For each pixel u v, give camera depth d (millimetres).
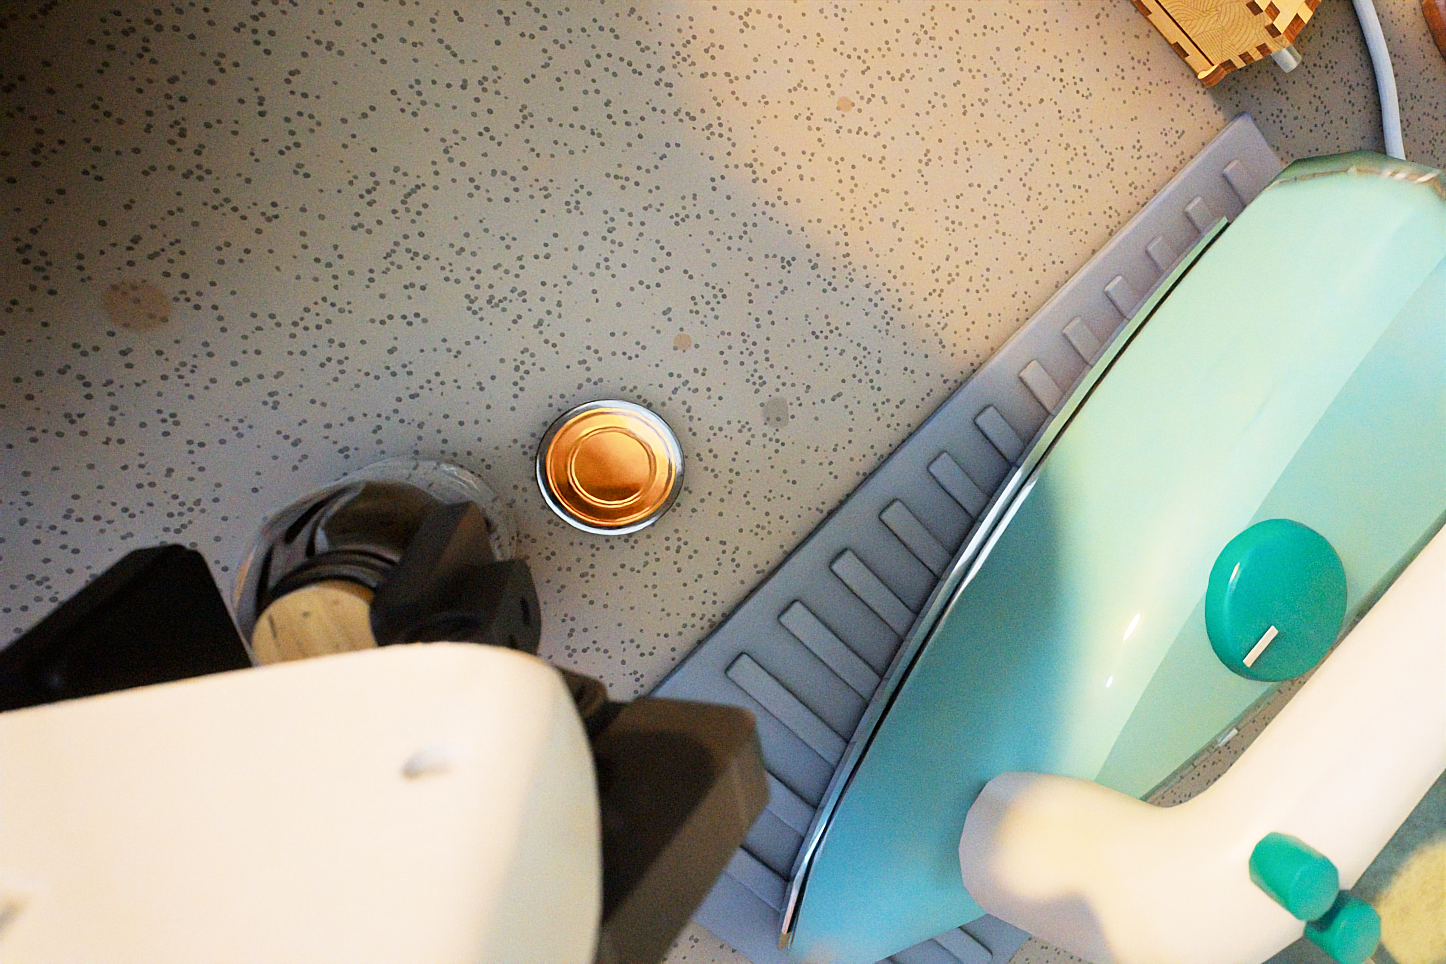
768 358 261
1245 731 350
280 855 74
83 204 198
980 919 303
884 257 273
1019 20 283
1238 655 230
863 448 276
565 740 94
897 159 271
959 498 282
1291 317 253
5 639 200
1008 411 289
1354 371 245
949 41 274
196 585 153
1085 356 296
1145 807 200
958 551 281
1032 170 290
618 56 237
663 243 246
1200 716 235
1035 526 264
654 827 105
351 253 217
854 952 239
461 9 222
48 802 79
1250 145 318
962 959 299
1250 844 172
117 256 201
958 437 283
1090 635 233
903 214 274
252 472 214
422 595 135
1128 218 306
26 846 75
